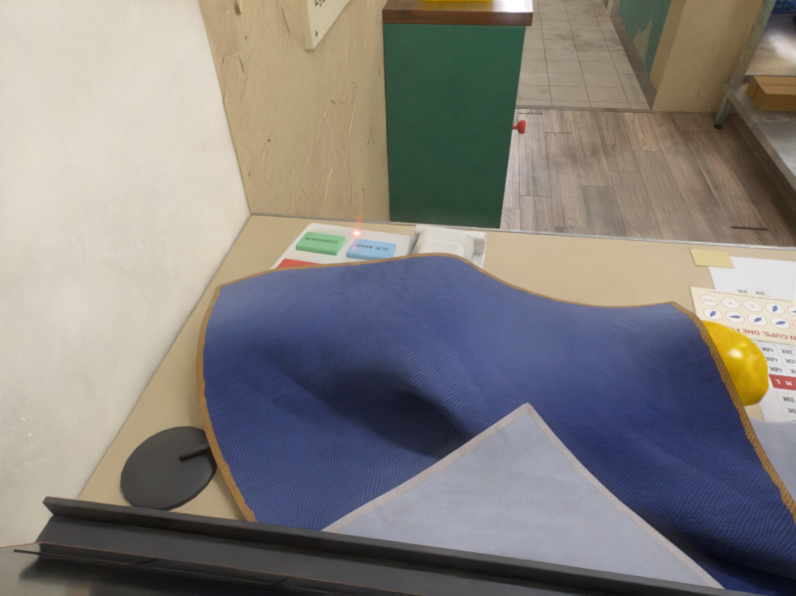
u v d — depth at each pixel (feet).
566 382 1.218
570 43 11.938
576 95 9.917
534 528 0.986
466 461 1.078
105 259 1.159
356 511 1.002
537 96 9.924
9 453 0.957
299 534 0.848
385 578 0.836
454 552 0.823
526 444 1.093
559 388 1.206
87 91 1.070
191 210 1.492
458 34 3.892
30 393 0.990
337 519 1.068
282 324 1.262
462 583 0.828
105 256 1.158
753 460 1.038
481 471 1.066
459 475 1.065
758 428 1.149
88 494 1.125
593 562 0.933
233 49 1.663
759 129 7.364
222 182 1.660
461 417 1.106
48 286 1.010
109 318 1.188
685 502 1.001
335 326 1.243
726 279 1.573
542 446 1.093
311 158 2.525
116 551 0.875
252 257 1.693
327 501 1.096
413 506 1.023
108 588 0.613
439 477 1.063
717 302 1.500
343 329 1.229
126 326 1.249
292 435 1.205
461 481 1.058
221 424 1.180
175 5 1.344
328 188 2.839
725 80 8.876
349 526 0.984
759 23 7.780
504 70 4.011
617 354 1.272
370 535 0.980
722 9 8.238
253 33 1.783
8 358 0.937
